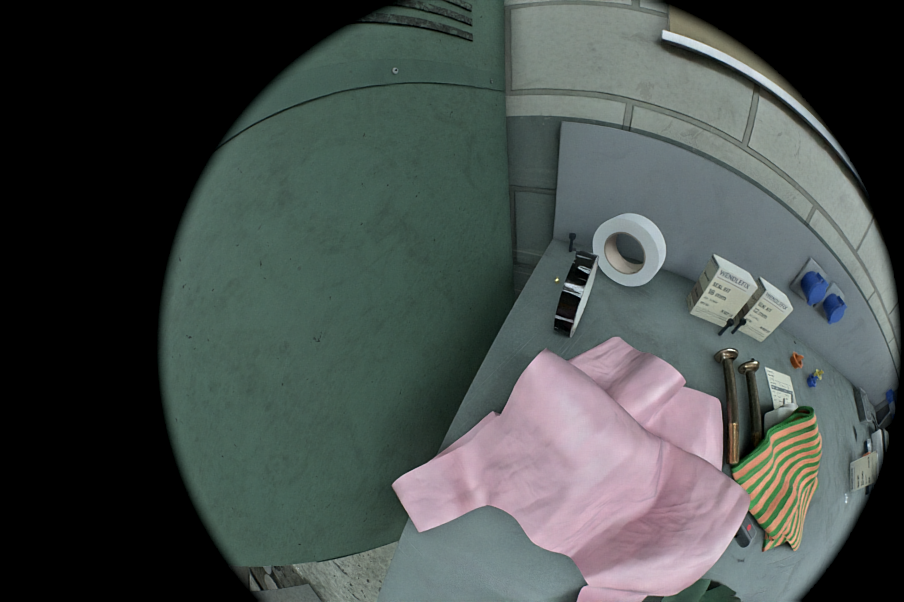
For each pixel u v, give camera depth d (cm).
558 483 13.9
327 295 13.1
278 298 8.6
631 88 14.6
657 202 28.1
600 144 23.8
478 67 12.4
